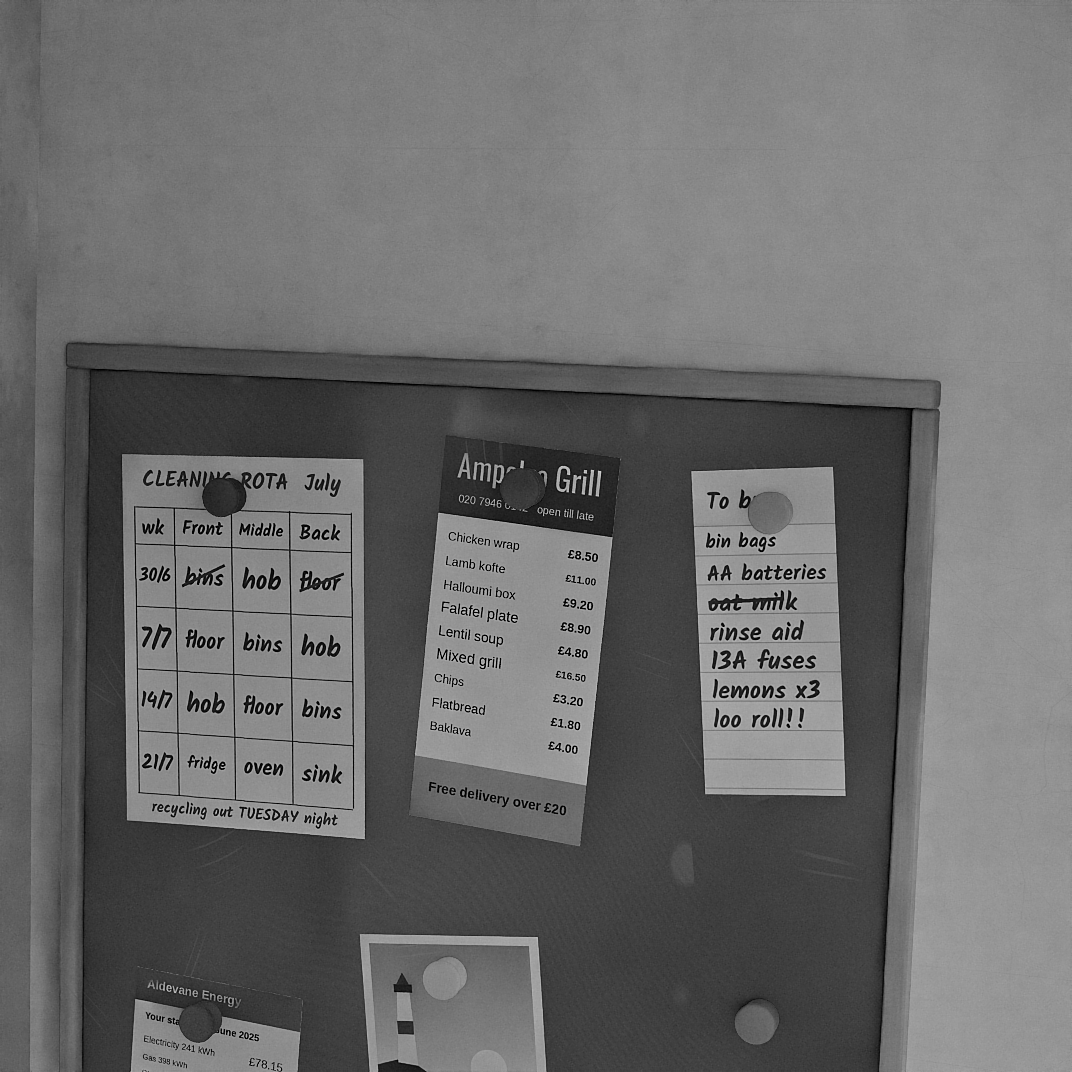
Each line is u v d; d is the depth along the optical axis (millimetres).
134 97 1373
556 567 1305
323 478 1345
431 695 1335
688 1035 1305
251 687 1370
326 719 1357
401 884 1351
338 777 1357
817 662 1263
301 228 1347
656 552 1287
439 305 1325
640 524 1288
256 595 1364
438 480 1323
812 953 1278
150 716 1393
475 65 1306
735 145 1264
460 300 1321
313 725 1360
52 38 1387
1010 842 1249
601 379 1282
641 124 1279
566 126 1293
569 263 1299
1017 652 1240
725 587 1276
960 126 1226
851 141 1244
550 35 1291
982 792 1252
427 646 1333
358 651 1347
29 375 1403
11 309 1380
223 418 1362
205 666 1379
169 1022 1407
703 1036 1302
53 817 1432
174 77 1364
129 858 1406
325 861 1365
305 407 1345
